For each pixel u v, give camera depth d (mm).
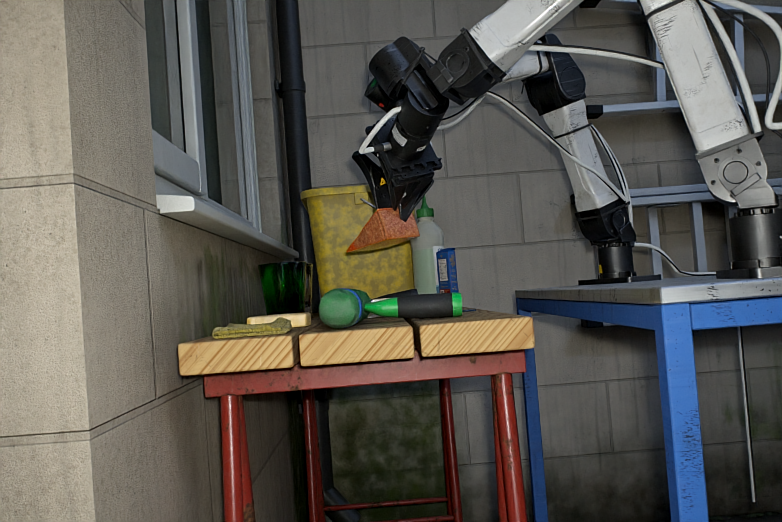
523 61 1313
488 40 929
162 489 845
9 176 659
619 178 1378
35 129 661
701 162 826
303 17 2388
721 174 810
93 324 680
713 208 2379
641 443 2348
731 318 673
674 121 2388
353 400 2344
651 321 709
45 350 654
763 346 2364
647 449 2348
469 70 939
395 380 955
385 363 955
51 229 658
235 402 950
